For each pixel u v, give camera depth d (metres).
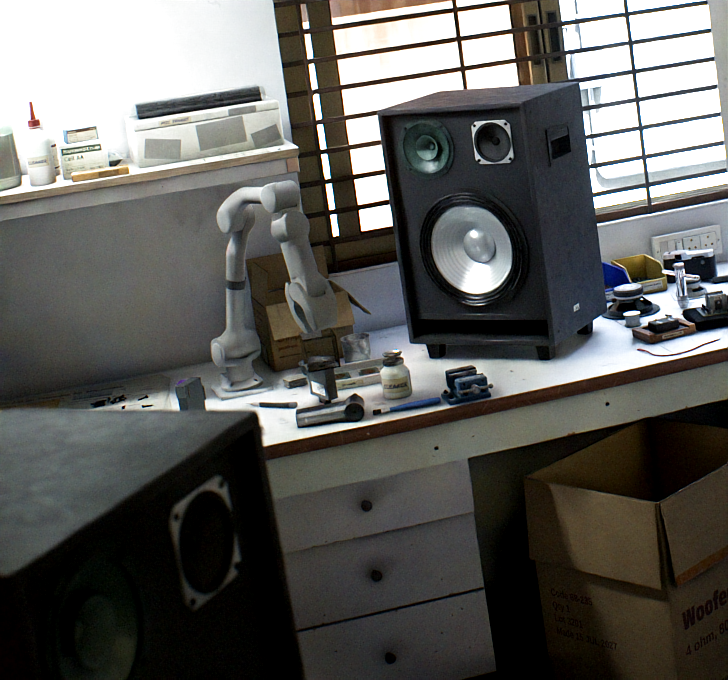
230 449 1.545
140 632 1.364
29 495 1.370
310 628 3.735
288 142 4.126
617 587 3.601
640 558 3.520
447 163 3.970
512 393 3.711
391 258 4.478
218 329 4.315
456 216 4.000
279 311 4.118
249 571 1.554
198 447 1.462
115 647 1.344
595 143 6.733
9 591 1.184
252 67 4.296
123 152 4.204
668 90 6.843
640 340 4.024
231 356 3.950
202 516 1.497
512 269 3.931
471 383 3.634
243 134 4.048
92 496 1.352
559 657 3.775
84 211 4.182
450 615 3.838
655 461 4.080
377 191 4.485
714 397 3.873
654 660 3.563
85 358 4.208
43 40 4.119
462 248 4.039
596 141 6.730
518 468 4.614
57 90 4.139
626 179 6.813
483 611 3.864
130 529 1.373
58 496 1.360
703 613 3.593
